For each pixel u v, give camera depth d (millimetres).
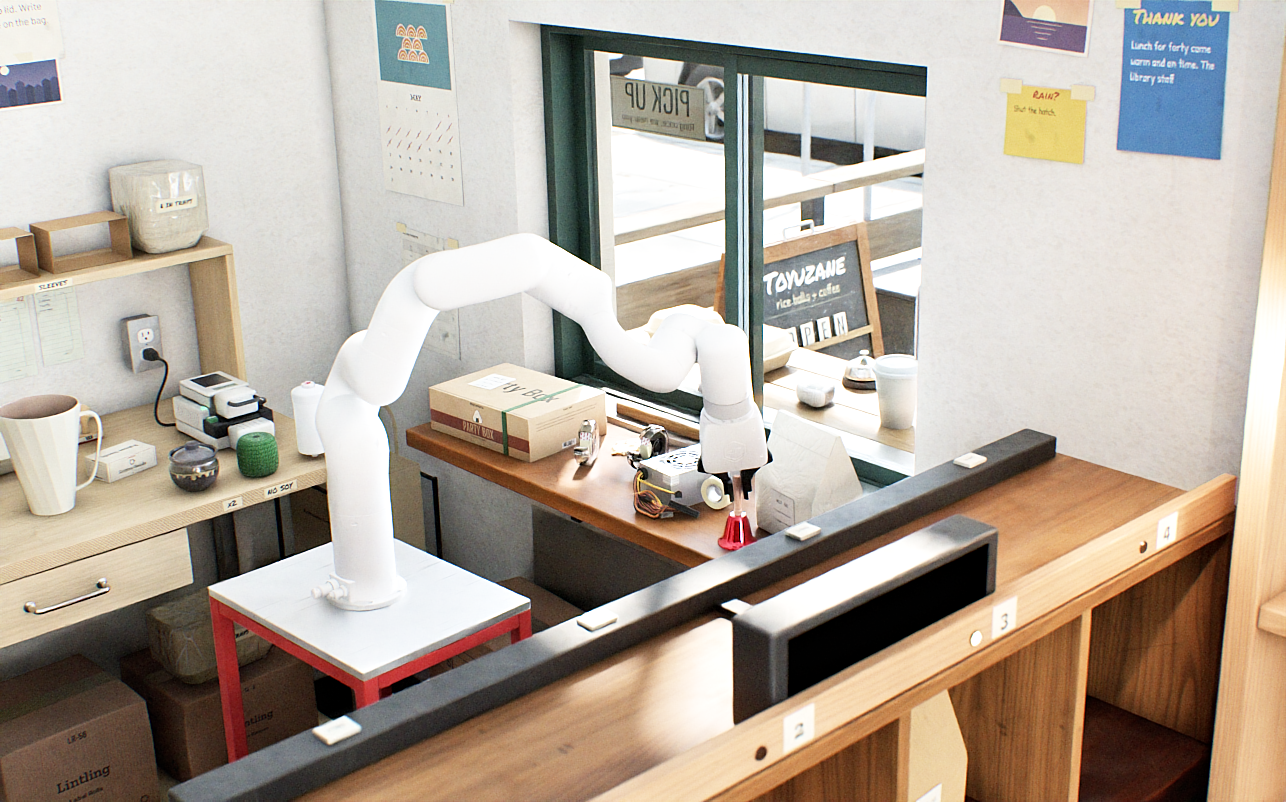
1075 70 2261
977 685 1958
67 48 3239
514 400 3083
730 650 1703
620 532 2768
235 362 3461
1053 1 2259
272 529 3821
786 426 2651
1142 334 2283
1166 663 2131
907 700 1614
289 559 2785
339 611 2596
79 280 3179
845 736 1557
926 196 2503
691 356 2453
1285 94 1694
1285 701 1979
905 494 2006
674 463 2818
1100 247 2299
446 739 1549
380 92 3514
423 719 1539
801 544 1874
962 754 1909
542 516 3449
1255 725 1935
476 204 3360
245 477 3108
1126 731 2148
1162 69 2162
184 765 3274
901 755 1637
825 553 1899
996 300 2453
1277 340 1765
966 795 2016
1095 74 2240
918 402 2613
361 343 2549
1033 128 2331
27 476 2918
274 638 2575
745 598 1816
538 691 1631
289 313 3719
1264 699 1936
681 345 2442
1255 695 1916
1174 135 2172
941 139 2457
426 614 2580
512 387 3154
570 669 1657
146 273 3461
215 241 3409
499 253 2401
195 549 3694
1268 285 1758
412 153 3479
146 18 3334
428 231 3510
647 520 2754
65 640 3528
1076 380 2382
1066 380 2395
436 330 3573
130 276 3438
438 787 1472
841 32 2549
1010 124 2358
